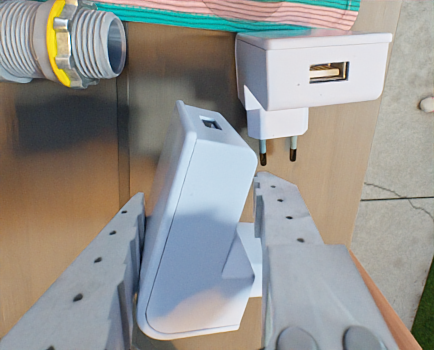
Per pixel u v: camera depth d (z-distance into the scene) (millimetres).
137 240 75
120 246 67
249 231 106
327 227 169
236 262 83
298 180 156
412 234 1567
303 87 74
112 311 52
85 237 138
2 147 119
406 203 1495
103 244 68
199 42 125
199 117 86
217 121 89
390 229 1520
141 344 141
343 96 78
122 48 112
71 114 122
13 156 121
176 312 73
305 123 132
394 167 1413
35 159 123
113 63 110
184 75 128
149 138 132
